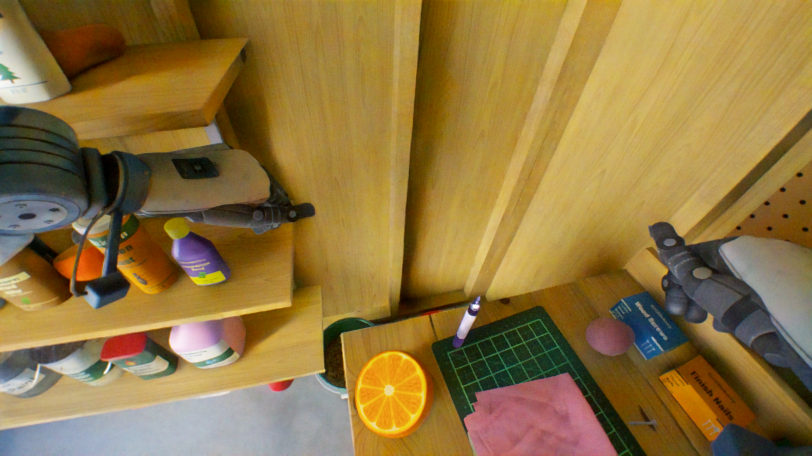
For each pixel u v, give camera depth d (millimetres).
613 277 564
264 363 821
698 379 382
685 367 395
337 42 563
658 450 355
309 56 567
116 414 998
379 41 581
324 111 656
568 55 641
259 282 553
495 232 1080
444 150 823
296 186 781
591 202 751
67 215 212
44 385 687
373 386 348
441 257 1212
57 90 269
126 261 445
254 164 368
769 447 101
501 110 775
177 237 443
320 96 630
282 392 1120
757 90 400
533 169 886
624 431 369
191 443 966
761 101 397
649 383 420
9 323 444
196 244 469
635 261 557
